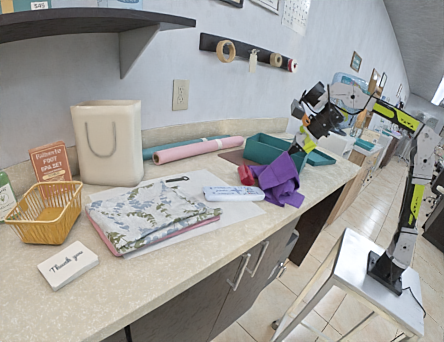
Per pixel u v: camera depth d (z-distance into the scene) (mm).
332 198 1231
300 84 1098
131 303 397
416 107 4363
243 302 1078
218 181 708
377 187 3068
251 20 653
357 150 1415
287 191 615
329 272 1656
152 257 472
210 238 515
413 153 353
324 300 1469
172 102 769
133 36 466
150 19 350
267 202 634
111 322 372
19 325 360
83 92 579
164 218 532
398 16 969
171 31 568
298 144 529
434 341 1143
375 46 1295
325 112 442
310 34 843
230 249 492
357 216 2295
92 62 529
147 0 458
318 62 1042
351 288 559
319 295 657
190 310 676
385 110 335
